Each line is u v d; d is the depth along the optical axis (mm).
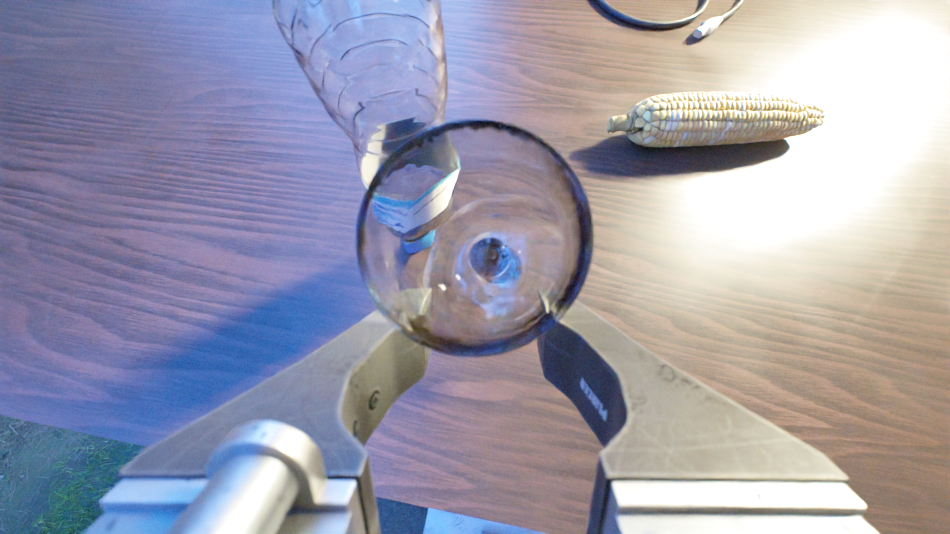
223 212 319
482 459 230
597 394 95
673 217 306
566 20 432
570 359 108
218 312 278
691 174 326
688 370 251
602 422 94
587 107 367
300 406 74
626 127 322
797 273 281
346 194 325
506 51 409
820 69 384
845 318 264
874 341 257
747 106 302
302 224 312
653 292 277
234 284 288
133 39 435
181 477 59
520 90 380
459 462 229
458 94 379
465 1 454
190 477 59
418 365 118
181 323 274
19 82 404
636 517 55
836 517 56
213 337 269
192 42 429
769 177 323
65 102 388
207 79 399
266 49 420
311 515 55
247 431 53
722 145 340
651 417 72
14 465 963
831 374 247
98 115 377
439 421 240
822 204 309
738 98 304
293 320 273
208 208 321
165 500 55
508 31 425
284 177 335
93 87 397
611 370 88
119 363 262
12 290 290
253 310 278
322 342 265
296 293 283
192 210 321
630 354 93
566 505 218
